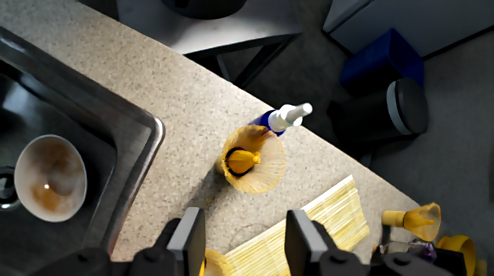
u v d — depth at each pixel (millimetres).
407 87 1040
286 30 600
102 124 292
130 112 289
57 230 373
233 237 316
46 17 259
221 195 318
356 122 1321
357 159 1555
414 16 1079
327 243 81
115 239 262
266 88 1391
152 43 312
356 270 56
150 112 301
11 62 236
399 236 424
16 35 241
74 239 384
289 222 99
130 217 276
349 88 1568
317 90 1512
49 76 254
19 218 346
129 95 294
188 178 307
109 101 281
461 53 1036
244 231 322
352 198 378
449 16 949
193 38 514
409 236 437
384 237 408
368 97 1249
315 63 1537
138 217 279
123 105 286
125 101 288
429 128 1113
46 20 258
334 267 58
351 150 1546
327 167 379
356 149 1562
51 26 261
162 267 57
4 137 354
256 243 315
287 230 102
